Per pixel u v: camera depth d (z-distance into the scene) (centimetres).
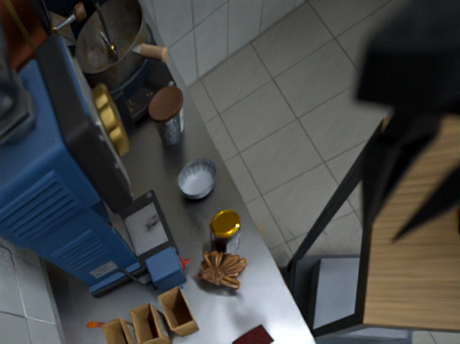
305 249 103.7
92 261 59.8
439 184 16.8
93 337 75.9
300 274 113.1
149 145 74.8
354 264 97.7
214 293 63.6
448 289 45.5
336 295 99.0
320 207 125.5
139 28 72.0
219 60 151.4
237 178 142.3
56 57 33.5
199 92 156.1
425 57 10.1
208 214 66.1
